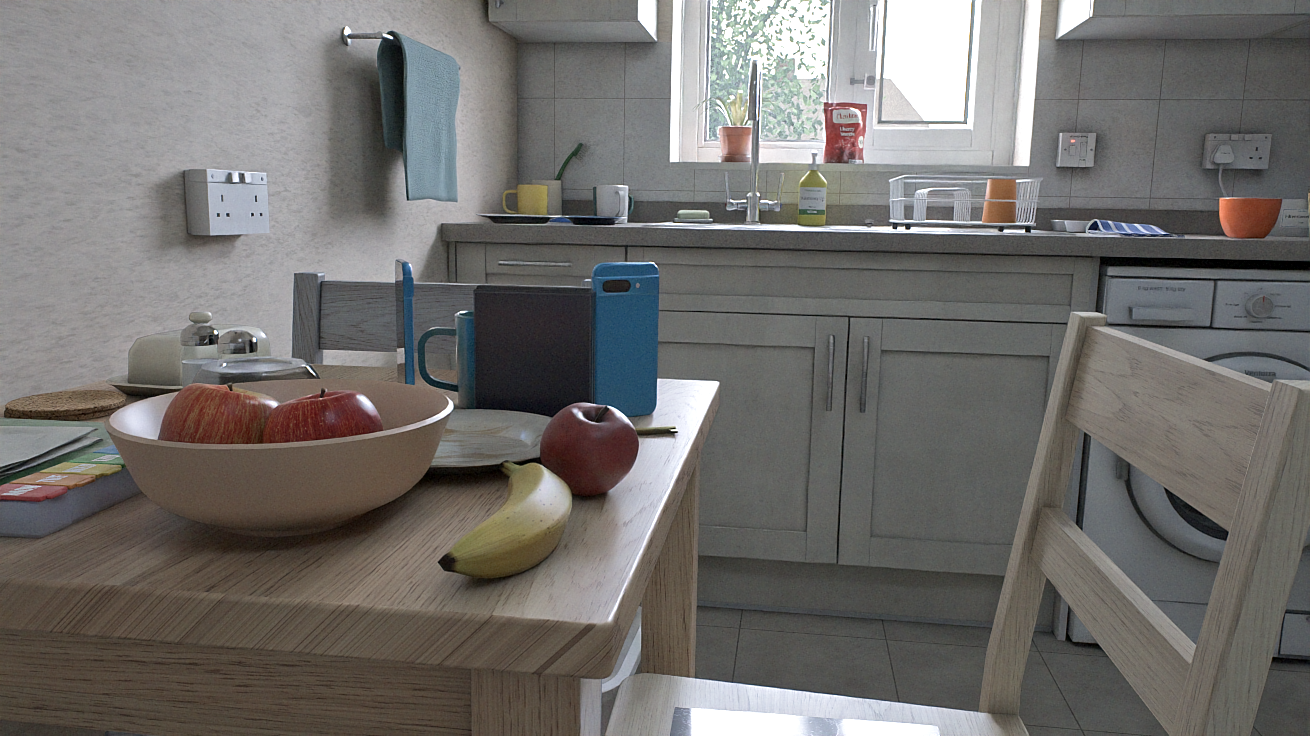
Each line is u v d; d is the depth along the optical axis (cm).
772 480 222.4
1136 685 69.1
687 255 216.2
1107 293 202.9
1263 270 197.9
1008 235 201.9
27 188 101.3
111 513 63.5
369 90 180.5
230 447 52.9
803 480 221.3
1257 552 56.1
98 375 112.9
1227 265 212.2
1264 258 195.6
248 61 140.7
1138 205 254.5
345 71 170.7
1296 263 227.4
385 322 127.4
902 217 221.1
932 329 211.1
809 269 213.6
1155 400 74.6
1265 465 56.6
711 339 218.4
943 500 217.5
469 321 94.6
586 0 235.8
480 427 85.6
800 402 218.6
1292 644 209.0
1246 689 57.5
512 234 217.0
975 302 209.7
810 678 200.0
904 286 211.3
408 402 70.7
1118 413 81.1
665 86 266.9
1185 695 60.7
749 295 216.4
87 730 113.4
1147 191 253.6
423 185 183.5
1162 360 74.7
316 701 55.4
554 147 273.9
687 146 291.1
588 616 48.9
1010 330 208.8
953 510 217.5
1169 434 71.2
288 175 153.1
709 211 270.1
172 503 55.8
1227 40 245.3
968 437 214.5
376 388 72.4
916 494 218.2
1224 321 200.1
